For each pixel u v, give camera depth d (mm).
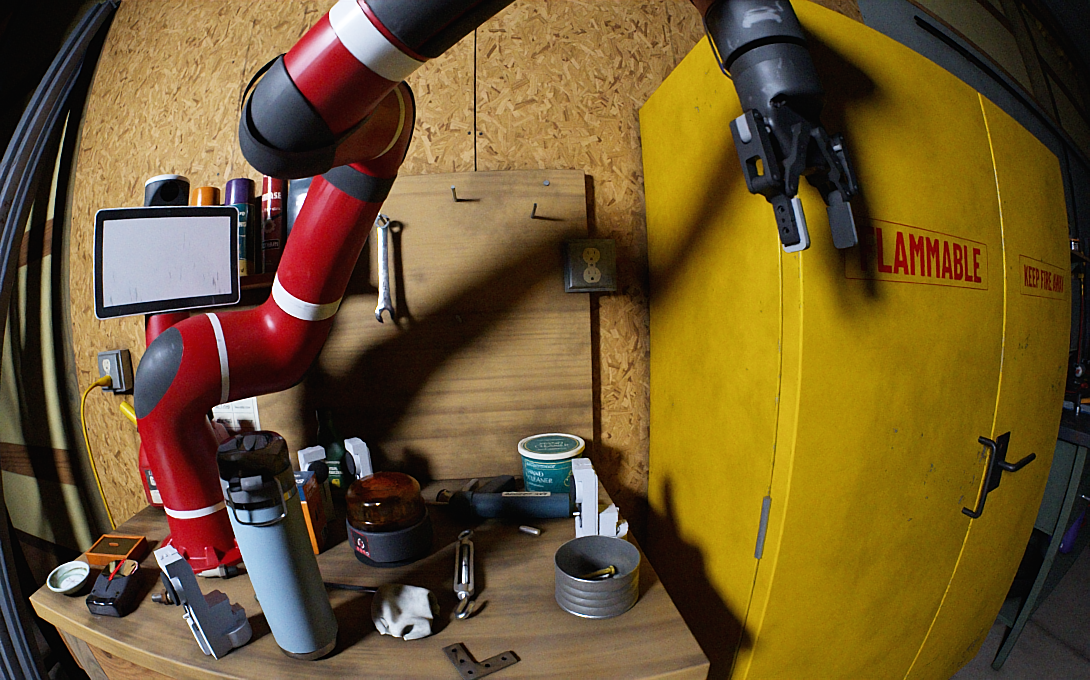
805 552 486
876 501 495
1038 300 521
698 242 671
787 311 459
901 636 578
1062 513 617
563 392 912
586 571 567
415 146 830
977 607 644
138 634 318
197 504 514
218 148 760
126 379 771
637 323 944
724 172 561
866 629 546
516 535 680
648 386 967
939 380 485
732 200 552
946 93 427
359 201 483
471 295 861
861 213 429
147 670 318
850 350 451
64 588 303
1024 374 535
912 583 549
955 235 458
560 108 856
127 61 647
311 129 277
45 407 869
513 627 460
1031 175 483
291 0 719
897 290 451
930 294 462
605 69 853
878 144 421
